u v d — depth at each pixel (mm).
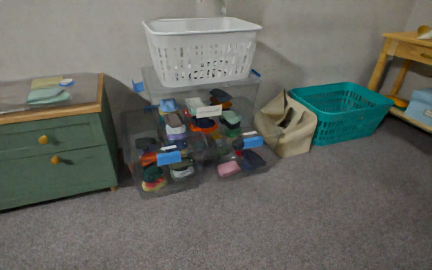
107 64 1331
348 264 981
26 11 1104
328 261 991
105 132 1078
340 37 1725
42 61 1227
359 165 1503
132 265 966
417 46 1507
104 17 1212
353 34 1747
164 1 1258
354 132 1696
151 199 1251
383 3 1689
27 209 1188
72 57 1260
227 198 1264
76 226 1112
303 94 1873
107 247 1028
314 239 1073
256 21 1469
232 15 1405
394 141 1733
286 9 1489
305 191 1313
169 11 1290
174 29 1187
